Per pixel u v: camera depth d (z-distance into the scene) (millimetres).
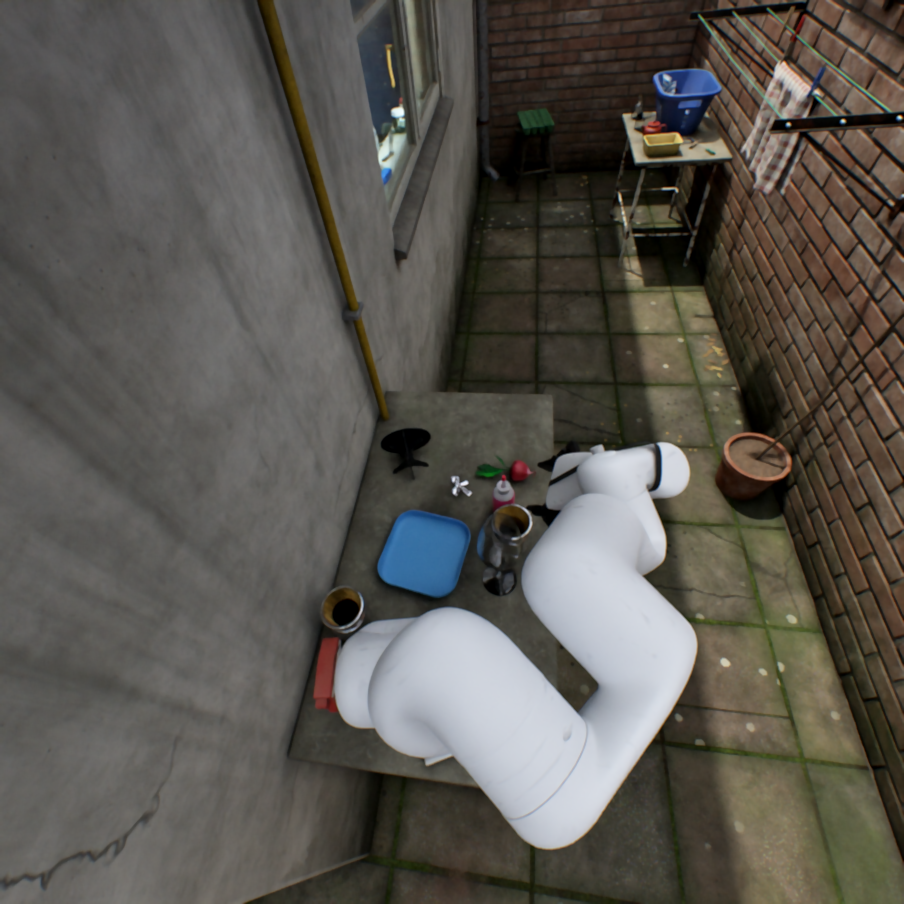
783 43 2054
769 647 1617
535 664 866
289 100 697
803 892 1252
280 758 799
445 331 2400
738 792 1391
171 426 512
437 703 313
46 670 384
